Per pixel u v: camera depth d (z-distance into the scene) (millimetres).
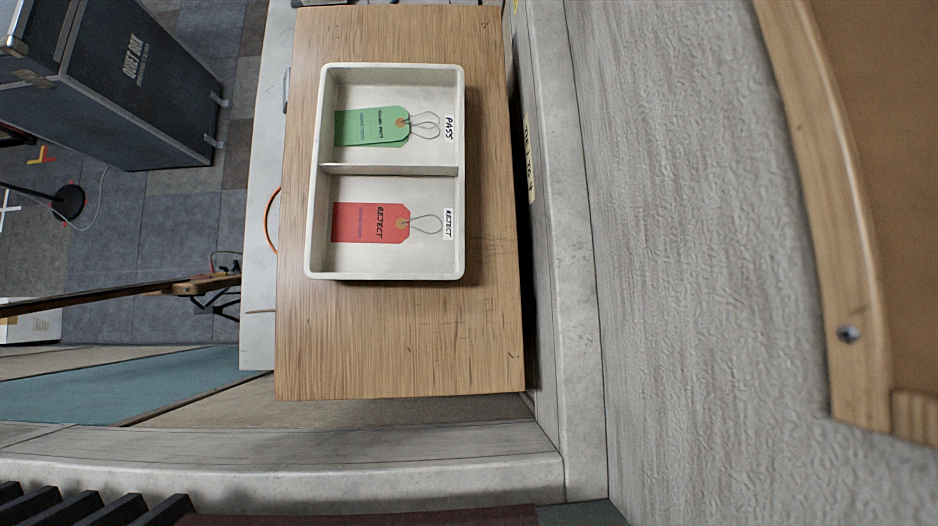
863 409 75
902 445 72
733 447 135
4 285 1270
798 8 85
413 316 297
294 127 313
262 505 239
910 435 63
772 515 112
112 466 237
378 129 311
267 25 681
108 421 359
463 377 292
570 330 270
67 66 745
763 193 119
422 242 302
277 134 649
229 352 1009
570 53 305
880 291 73
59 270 1295
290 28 683
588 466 257
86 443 277
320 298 294
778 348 114
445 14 339
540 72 299
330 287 296
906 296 68
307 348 288
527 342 413
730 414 138
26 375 587
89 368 707
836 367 83
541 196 306
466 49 335
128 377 618
